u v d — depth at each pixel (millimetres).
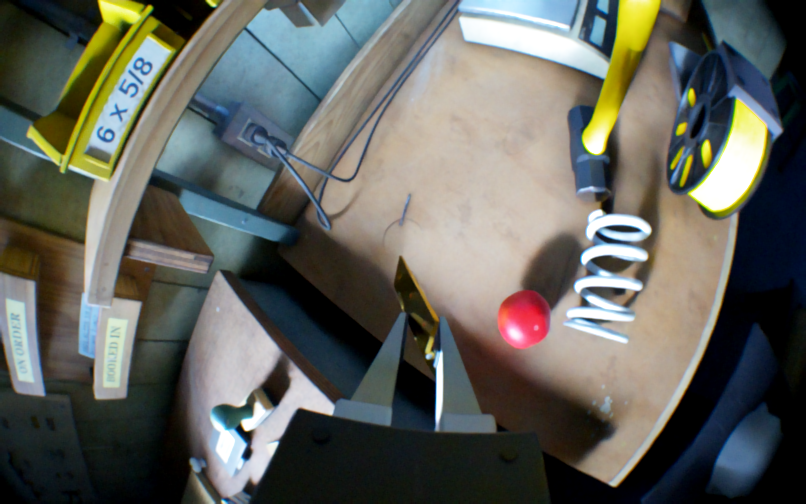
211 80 289
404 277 180
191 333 444
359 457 64
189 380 389
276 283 588
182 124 288
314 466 60
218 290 392
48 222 170
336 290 414
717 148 108
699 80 135
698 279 188
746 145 75
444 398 102
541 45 323
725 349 471
